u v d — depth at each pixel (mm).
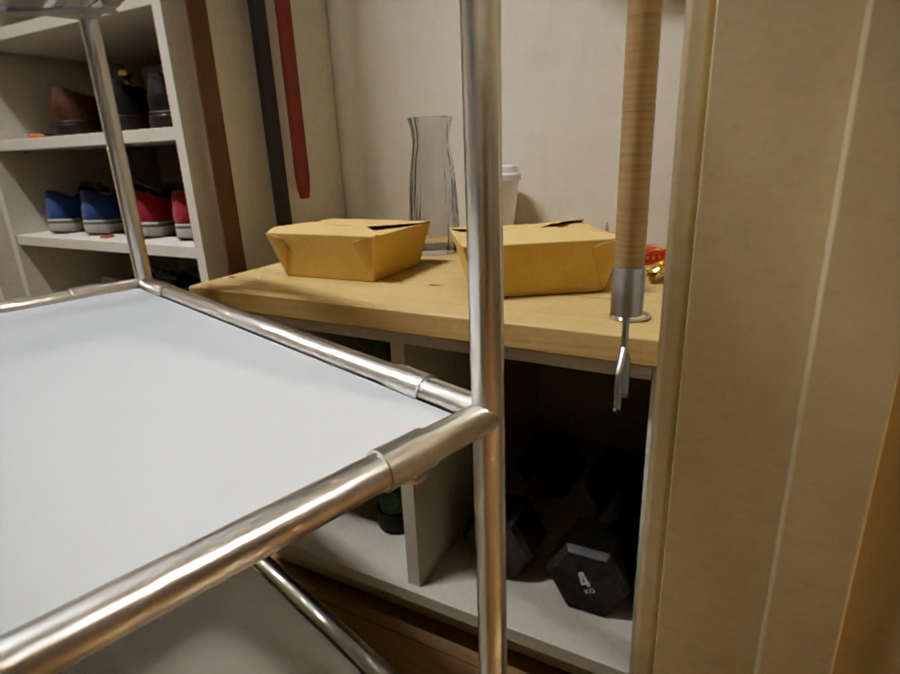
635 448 1030
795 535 269
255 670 523
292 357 436
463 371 794
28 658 173
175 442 313
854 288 229
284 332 468
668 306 282
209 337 492
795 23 222
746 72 234
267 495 261
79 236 1097
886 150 212
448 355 748
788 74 228
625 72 382
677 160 262
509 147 984
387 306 614
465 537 774
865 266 225
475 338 306
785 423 267
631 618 693
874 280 225
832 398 245
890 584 266
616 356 502
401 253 768
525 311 575
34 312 599
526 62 929
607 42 864
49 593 207
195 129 858
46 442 319
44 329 536
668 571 319
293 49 958
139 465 291
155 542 233
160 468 288
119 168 655
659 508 317
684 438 292
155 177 1404
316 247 739
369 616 814
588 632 675
